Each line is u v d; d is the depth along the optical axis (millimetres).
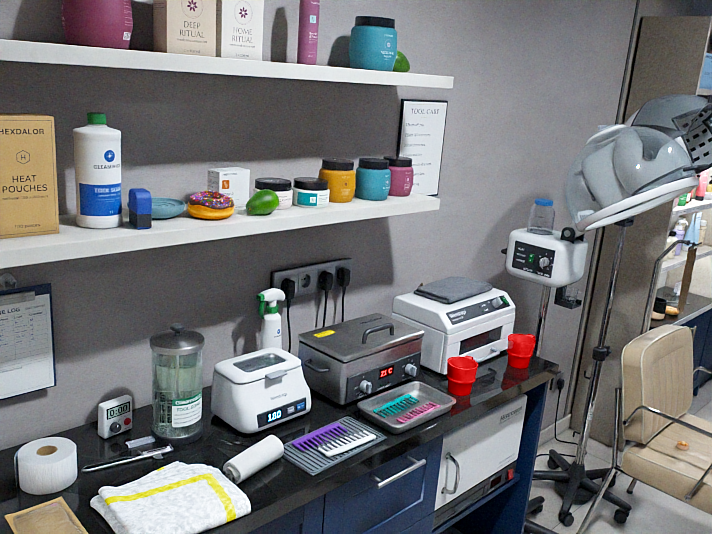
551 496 2997
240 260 1789
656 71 3032
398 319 2049
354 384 1728
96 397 1589
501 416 2041
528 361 2070
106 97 1430
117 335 1588
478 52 2285
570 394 3543
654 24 3010
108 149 1300
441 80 1845
